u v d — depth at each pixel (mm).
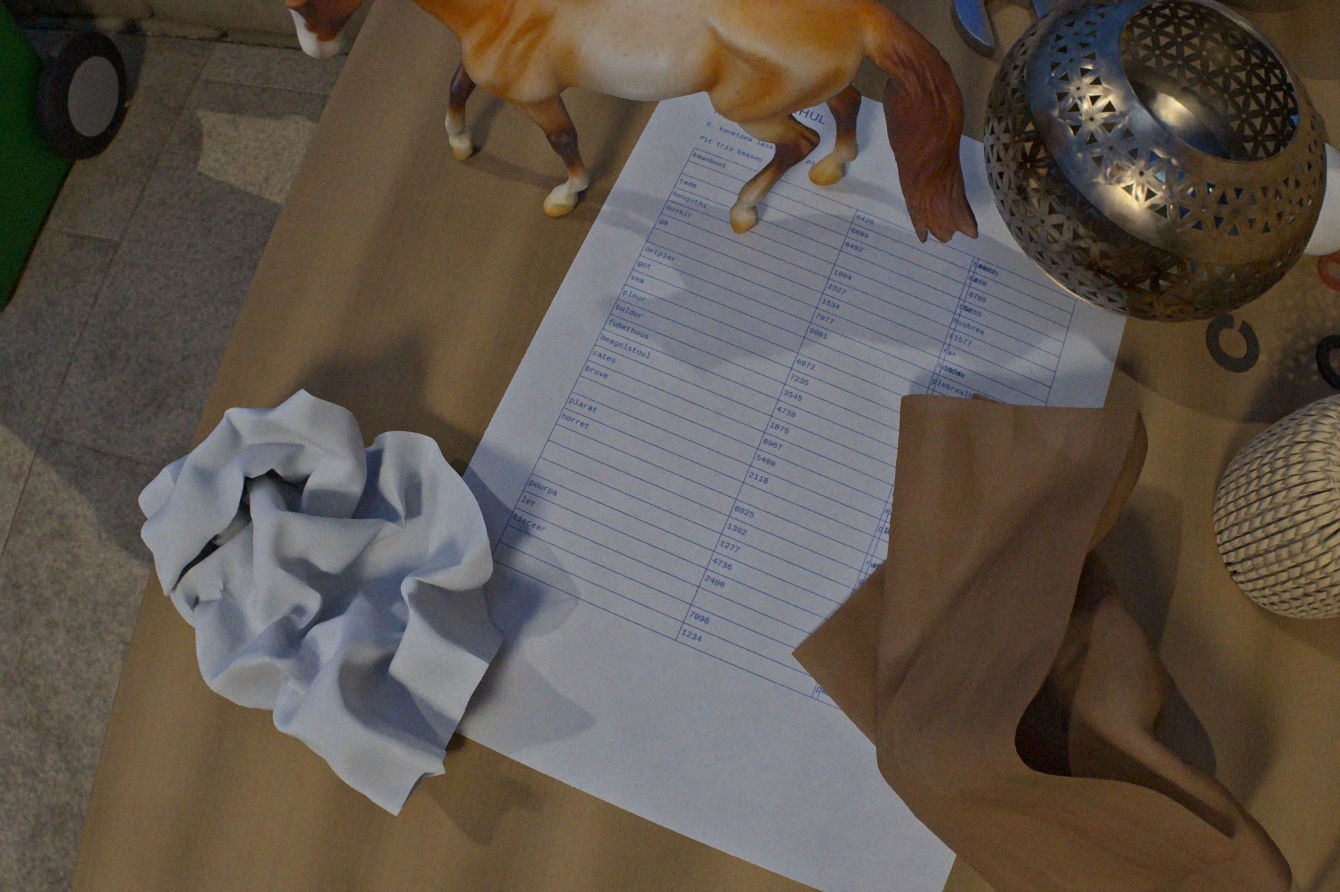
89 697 1124
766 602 334
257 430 310
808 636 331
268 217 1332
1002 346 364
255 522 297
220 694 295
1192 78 367
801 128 319
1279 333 370
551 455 348
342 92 396
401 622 323
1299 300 375
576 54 280
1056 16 319
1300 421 296
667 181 383
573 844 309
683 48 270
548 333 362
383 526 323
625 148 388
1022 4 414
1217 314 322
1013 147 320
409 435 335
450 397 355
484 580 313
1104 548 341
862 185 384
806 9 262
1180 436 355
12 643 1140
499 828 310
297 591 302
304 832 307
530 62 283
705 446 350
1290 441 295
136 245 1318
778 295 369
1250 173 283
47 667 1133
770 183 346
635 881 305
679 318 365
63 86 1208
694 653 328
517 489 344
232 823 307
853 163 387
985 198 384
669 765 317
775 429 353
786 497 345
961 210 330
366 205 379
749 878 306
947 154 312
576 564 337
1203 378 363
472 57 282
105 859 300
